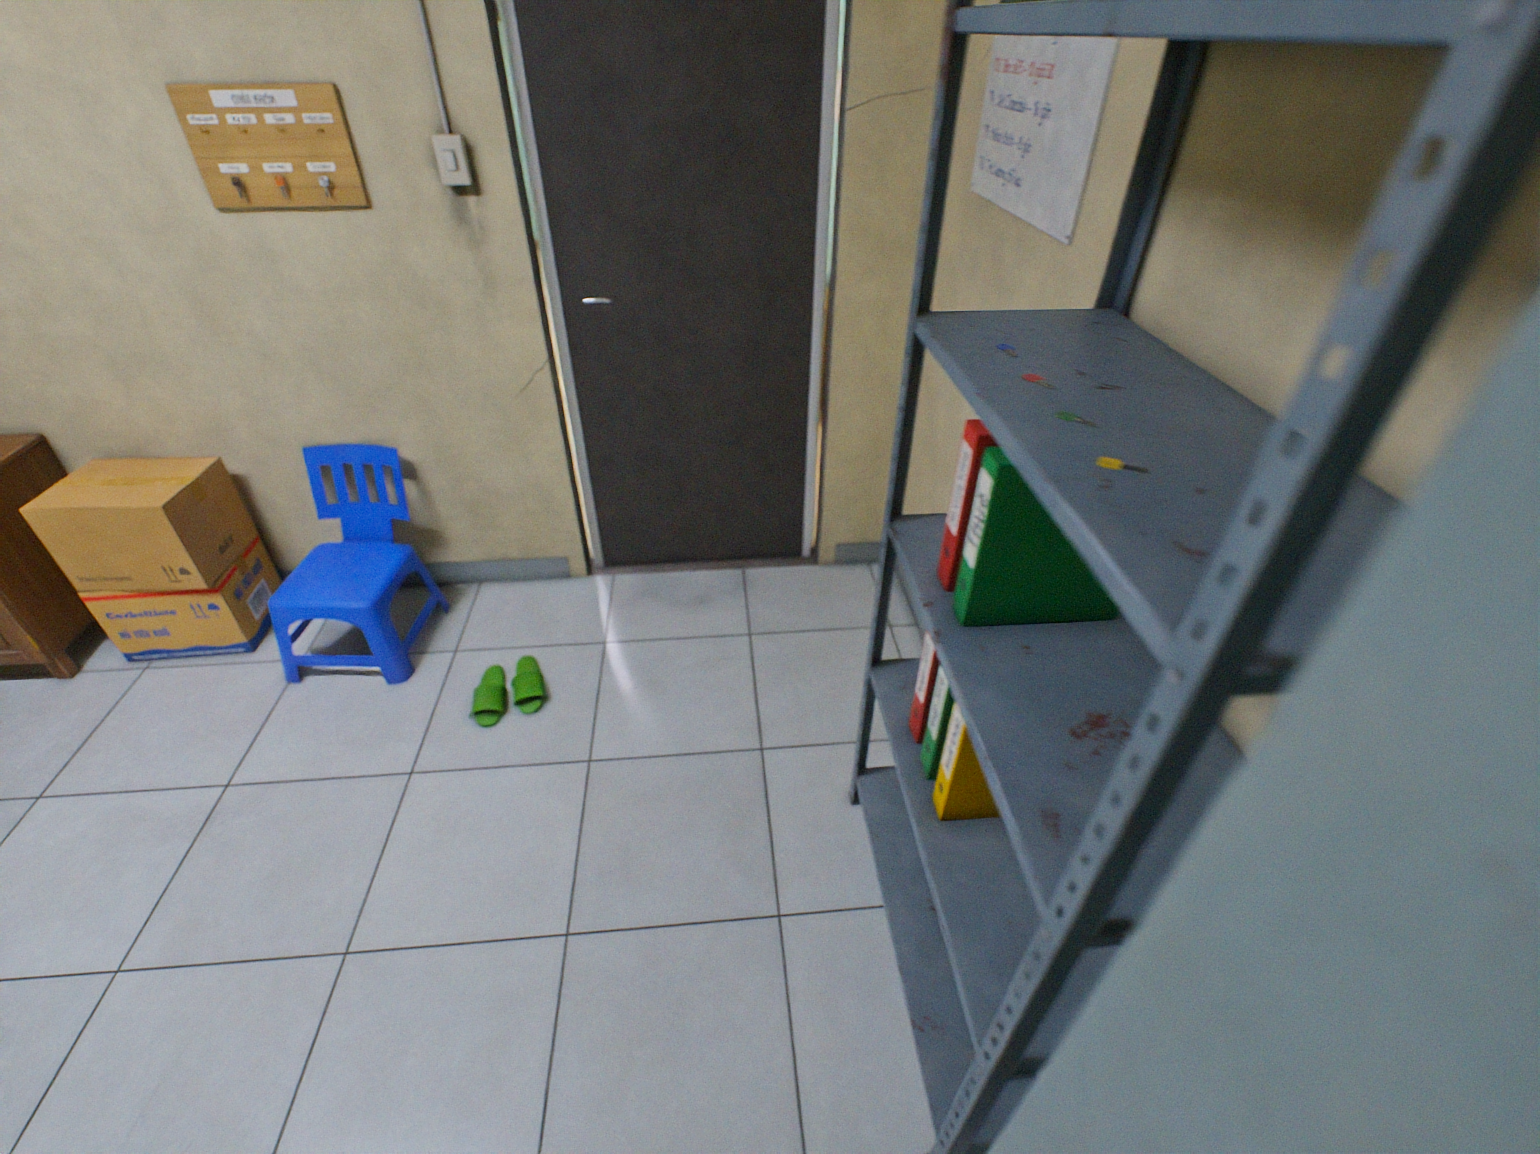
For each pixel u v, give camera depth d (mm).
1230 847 366
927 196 1087
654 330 2280
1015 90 1562
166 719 2170
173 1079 1425
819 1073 1453
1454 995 253
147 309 2039
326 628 2507
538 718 2193
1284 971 333
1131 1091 468
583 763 2061
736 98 1926
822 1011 1546
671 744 2120
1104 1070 502
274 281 2029
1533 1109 228
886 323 2277
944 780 1291
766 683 2321
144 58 1703
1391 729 274
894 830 1767
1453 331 677
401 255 2022
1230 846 366
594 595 2669
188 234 1937
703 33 1834
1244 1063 362
